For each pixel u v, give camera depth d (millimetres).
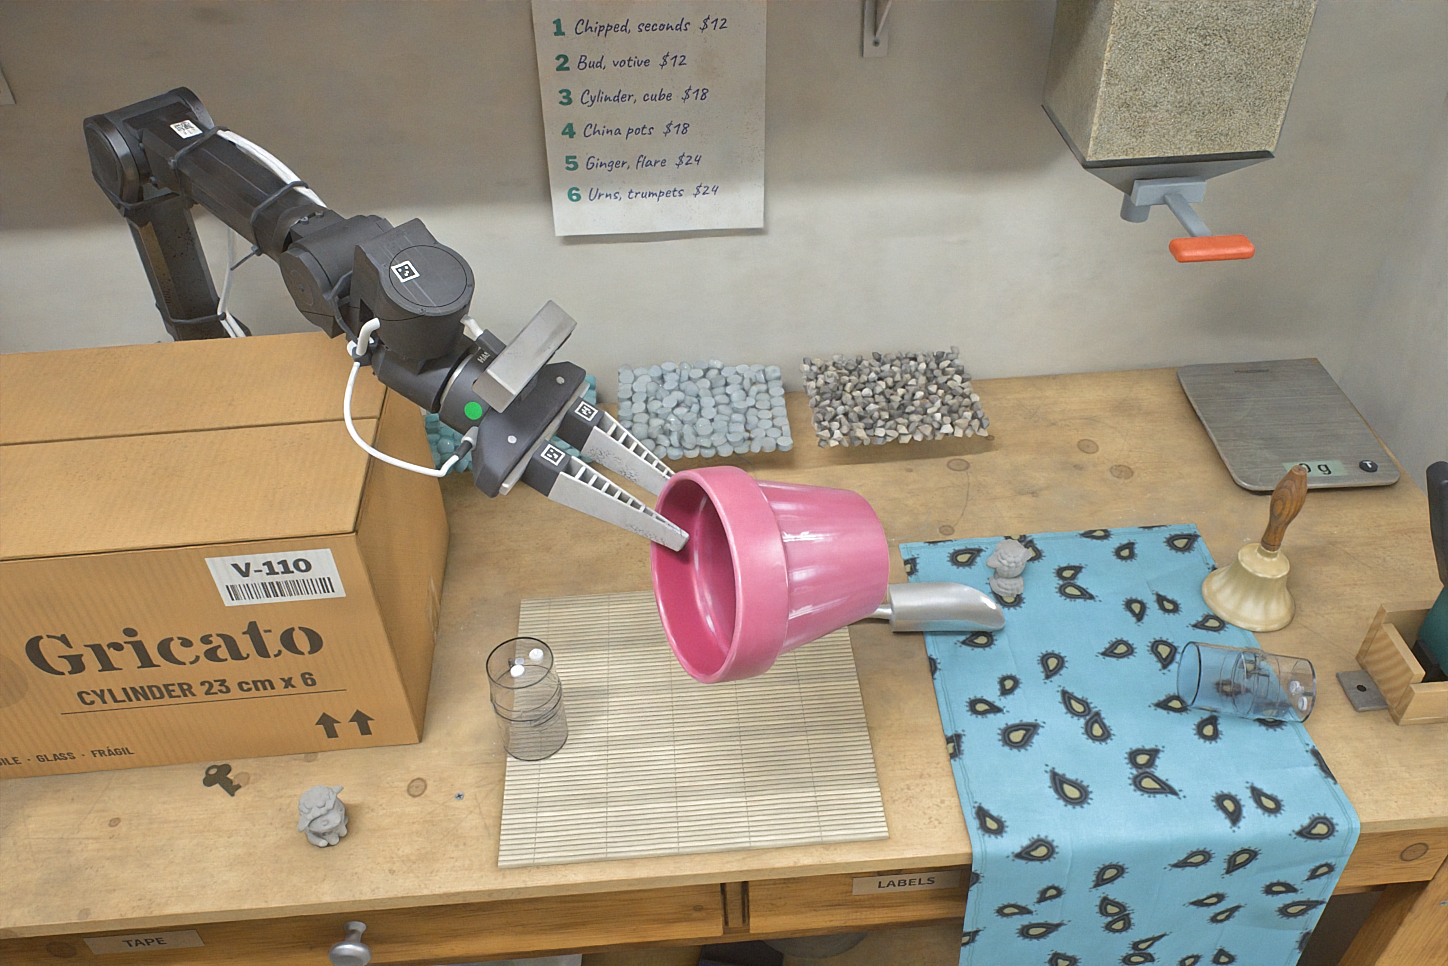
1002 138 1203
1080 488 1239
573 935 1008
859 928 1117
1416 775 960
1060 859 925
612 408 1370
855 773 971
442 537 1171
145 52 1091
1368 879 1038
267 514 865
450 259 763
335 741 1000
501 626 1114
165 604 882
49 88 1106
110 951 974
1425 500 1209
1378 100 1204
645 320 1314
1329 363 1418
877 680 1051
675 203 1212
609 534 1207
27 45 1080
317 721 982
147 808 971
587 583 1154
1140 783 959
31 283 1234
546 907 977
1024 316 1345
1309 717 1007
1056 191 1246
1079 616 1099
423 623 1055
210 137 914
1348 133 1225
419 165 1179
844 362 1332
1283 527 1038
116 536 851
